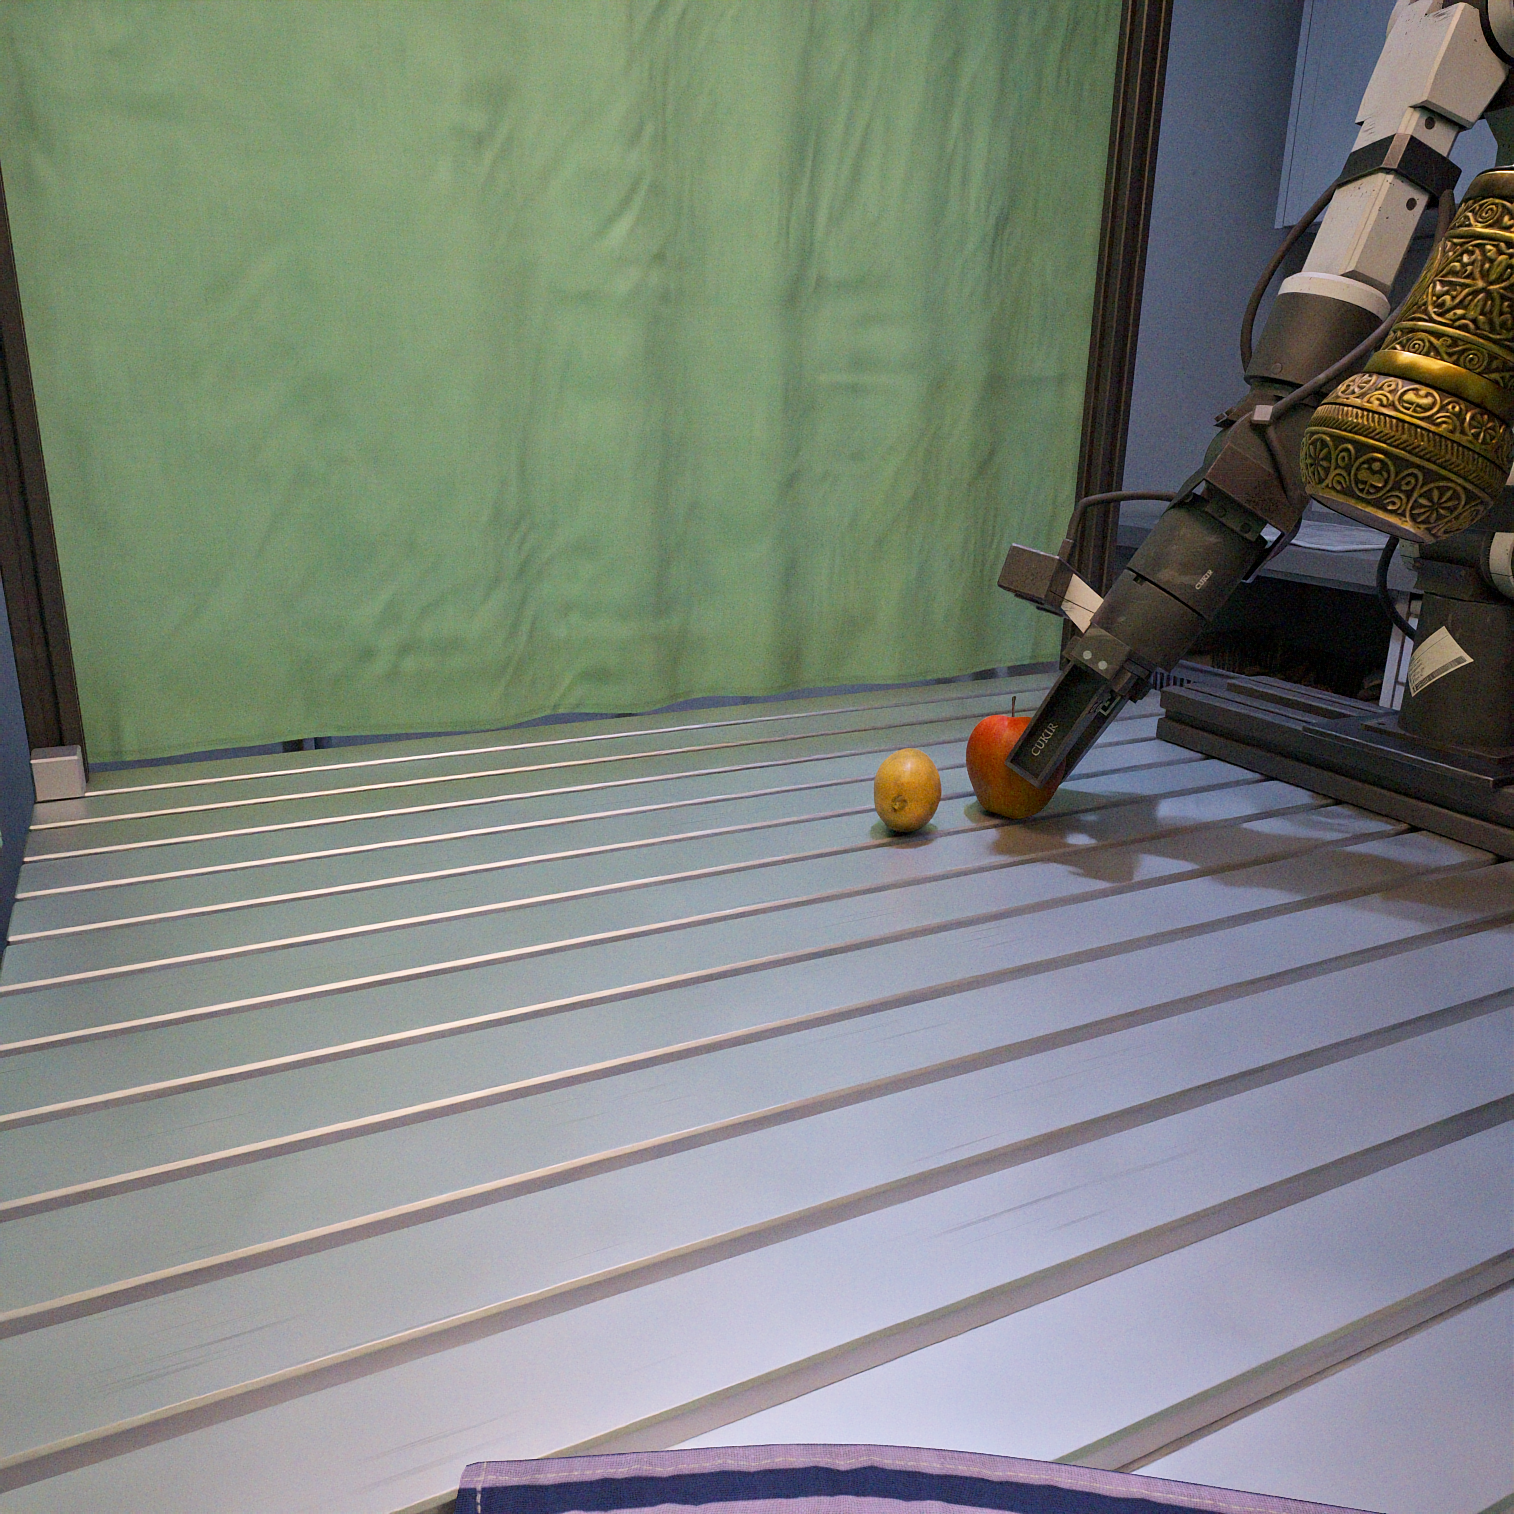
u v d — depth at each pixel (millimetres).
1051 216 1050
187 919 582
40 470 718
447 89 794
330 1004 505
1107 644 653
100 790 763
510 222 845
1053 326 1084
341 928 576
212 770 807
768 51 890
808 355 977
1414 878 668
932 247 990
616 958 550
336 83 773
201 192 760
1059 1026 498
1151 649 692
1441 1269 362
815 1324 336
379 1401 308
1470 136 1886
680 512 967
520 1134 419
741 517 989
